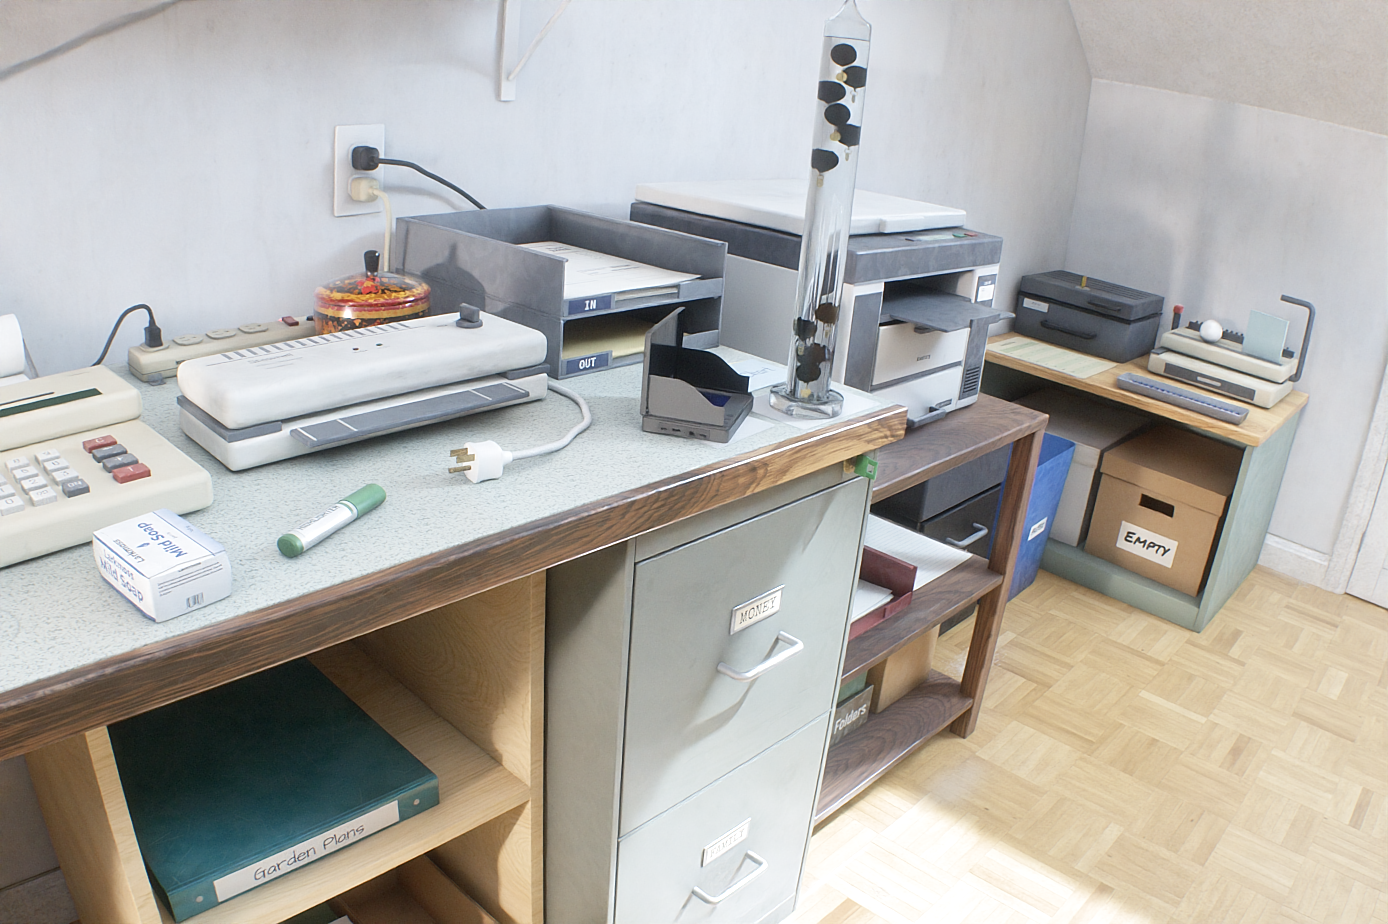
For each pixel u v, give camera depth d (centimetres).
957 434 148.8
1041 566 251.4
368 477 83.3
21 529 62.8
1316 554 251.8
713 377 106.5
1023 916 141.6
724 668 104.6
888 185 208.7
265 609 62.8
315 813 91.8
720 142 169.0
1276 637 225.1
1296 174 233.9
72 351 103.6
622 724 96.5
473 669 107.0
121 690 55.4
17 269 95.9
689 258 127.8
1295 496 253.7
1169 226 262.2
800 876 138.4
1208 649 218.5
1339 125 222.4
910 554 174.9
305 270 122.8
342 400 86.6
